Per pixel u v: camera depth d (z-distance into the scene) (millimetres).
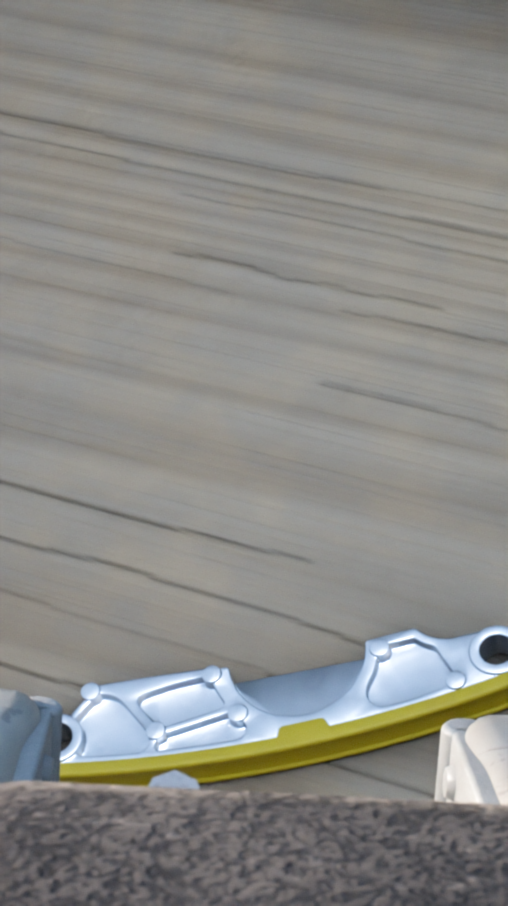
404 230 474
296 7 517
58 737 178
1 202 503
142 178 498
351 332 462
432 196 477
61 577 443
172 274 481
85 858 69
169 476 451
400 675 409
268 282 474
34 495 456
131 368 469
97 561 444
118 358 471
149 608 435
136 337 473
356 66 503
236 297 474
